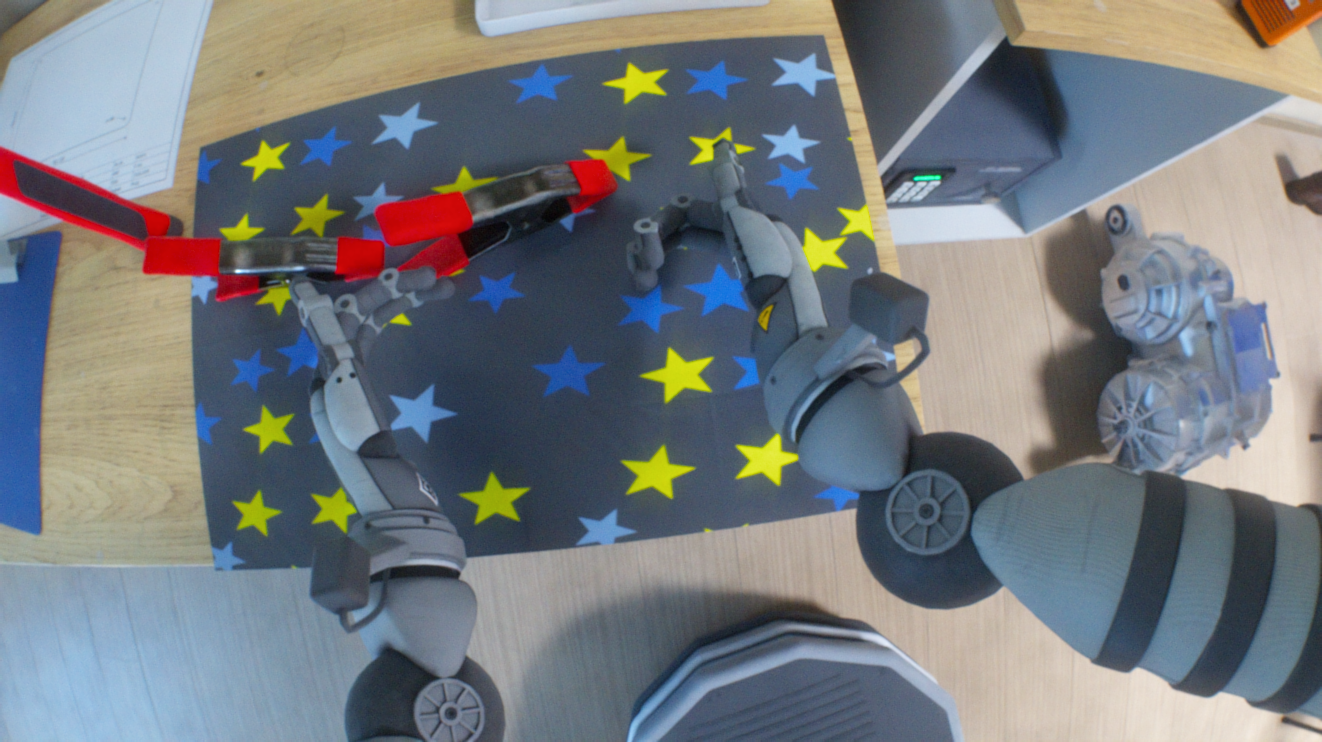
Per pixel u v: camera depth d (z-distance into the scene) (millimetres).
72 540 397
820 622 1014
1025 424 1135
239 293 393
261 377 405
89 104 420
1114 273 1012
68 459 401
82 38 426
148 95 420
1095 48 367
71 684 1089
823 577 1118
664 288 408
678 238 363
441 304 408
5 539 396
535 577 1118
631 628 1113
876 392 234
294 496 400
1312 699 108
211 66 421
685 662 1005
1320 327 1151
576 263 409
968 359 1142
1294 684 110
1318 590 111
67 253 412
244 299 408
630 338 407
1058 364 1142
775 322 281
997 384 1139
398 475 283
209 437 402
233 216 412
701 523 400
